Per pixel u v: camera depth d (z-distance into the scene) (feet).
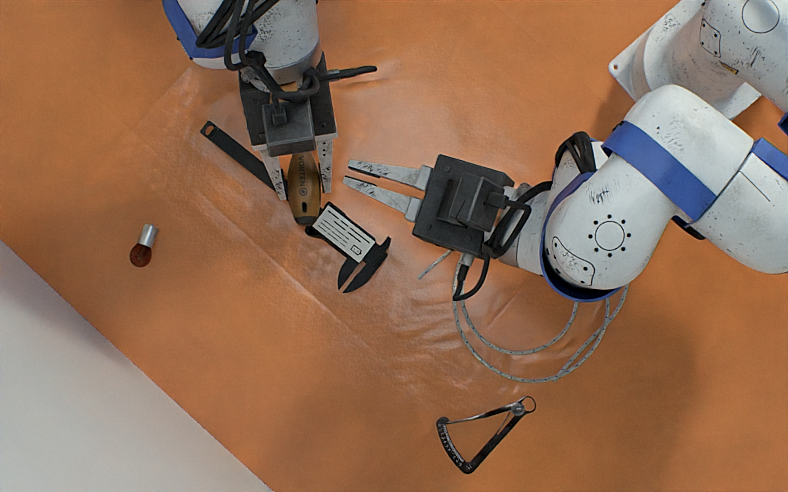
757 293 4.325
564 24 4.370
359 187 4.100
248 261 4.333
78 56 4.368
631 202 3.001
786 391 4.309
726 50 3.509
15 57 4.369
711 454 4.299
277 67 3.645
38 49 4.370
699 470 4.297
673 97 3.028
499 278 4.329
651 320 4.321
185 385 4.314
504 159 4.348
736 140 3.019
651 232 3.028
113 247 4.337
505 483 4.296
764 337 4.318
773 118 4.353
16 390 2.974
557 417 4.306
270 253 4.335
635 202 3.000
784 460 4.297
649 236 3.031
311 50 3.674
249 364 4.317
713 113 3.046
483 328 4.321
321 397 4.311
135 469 3.199
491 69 4.363
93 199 4.345
